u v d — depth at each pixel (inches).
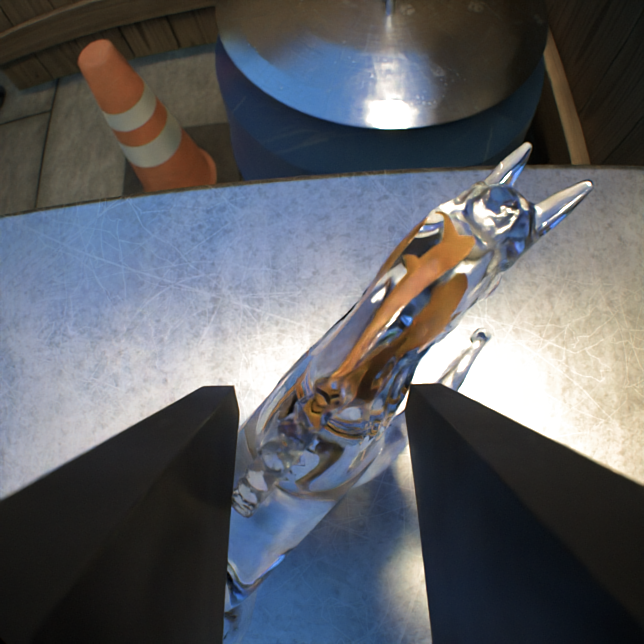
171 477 2.26
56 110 46.30
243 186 8.50
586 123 28.35
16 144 45.79
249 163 23.28
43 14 35.09
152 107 31.68
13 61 39.86
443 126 17.07
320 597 7.17
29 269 8.38
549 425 7.54
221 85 20.34
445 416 3.11
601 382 7.63
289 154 19.43
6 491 7.62
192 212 8.44
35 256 8.42
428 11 16.87
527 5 17.36
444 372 7.77
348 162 18.77
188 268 8.25
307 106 16.89
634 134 23.15
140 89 29.90
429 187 8.37
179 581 2.25
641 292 7.89
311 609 7.14
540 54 17.15
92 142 45.21
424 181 8.40
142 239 8.39
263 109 18.70
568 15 27.62
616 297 7.89
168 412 3.24
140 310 8.15
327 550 7.31
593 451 7.43
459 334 7.88
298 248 8.24
